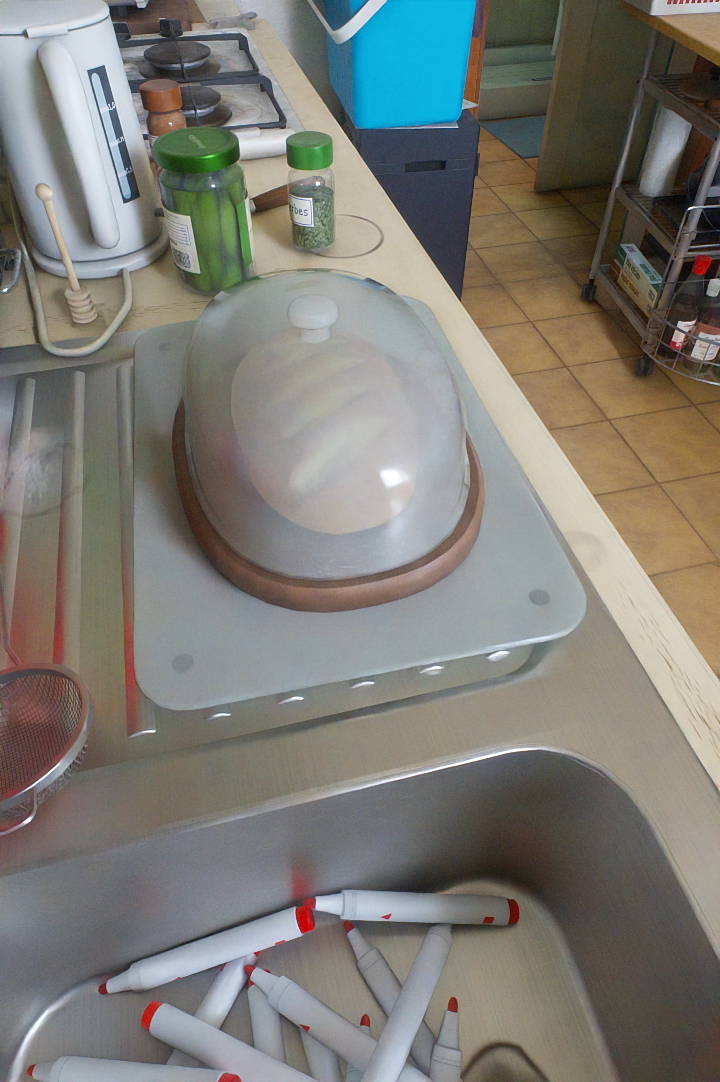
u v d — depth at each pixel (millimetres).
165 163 552
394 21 1416
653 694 354
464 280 2406
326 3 1634
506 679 363
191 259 603
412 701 355
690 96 1702
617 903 350
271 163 842
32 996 382
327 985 404
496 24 3796
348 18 1424
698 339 1769
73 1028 391
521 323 2220
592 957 386
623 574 410
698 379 1833
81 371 560
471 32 1468
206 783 325
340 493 375
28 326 599
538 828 388
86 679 370
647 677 361
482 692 356
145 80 995
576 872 385
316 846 356
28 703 351
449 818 373
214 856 336
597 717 346
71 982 399
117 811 317
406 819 361
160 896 352
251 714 355
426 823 370
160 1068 347
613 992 368
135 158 614
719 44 1534
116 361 569
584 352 2105
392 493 386
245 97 996
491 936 420
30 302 626
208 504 412
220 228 588
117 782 326
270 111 954
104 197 562
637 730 341
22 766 336
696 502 1674
